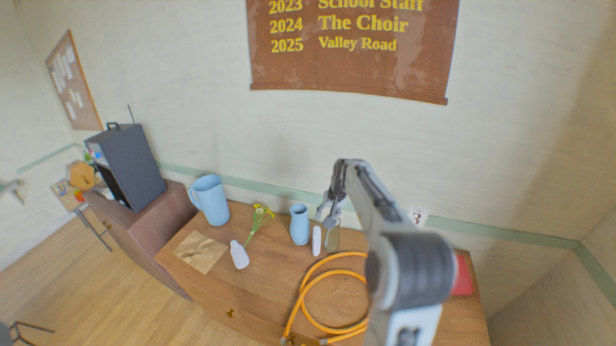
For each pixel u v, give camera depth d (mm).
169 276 1081
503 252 668
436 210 692
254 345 1075
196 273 665
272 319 542
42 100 1391
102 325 987
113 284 1299
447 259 126
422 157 609
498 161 509
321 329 510
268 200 973
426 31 397
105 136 714
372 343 148
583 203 420
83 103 1196
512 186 525
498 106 432
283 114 698
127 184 816
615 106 259
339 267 701
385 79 507
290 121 705
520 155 467
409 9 381
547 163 433
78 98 1190
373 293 140
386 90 518
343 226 900
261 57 584
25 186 1357
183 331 1096
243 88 689
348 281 651
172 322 1137
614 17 178
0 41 840
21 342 677
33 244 1447
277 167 841
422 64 448
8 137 1125
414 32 410
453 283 120
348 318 541
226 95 728
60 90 1287
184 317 1184
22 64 1087
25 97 1207
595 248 408
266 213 952
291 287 638
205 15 560
